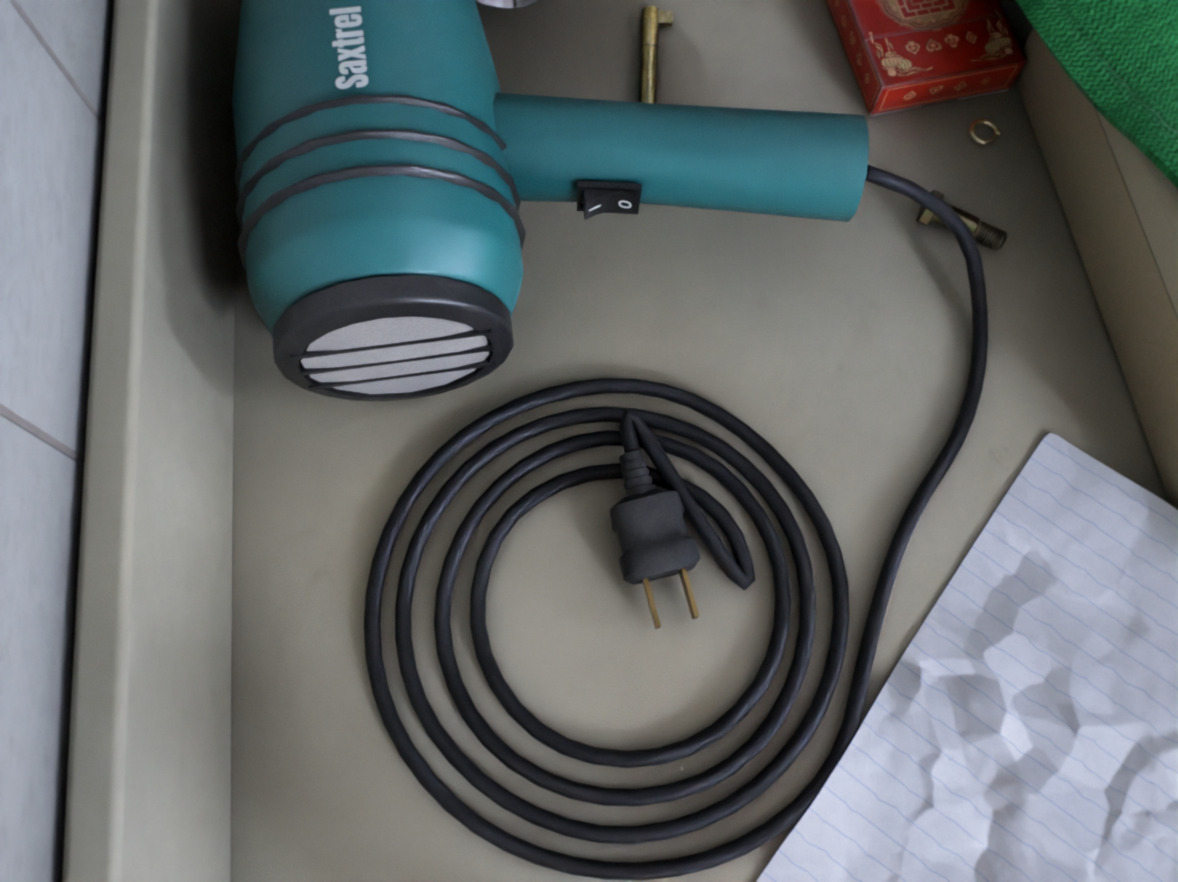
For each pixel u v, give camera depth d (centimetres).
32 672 23.1
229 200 36.4
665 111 32.4
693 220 37.5
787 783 31.3
